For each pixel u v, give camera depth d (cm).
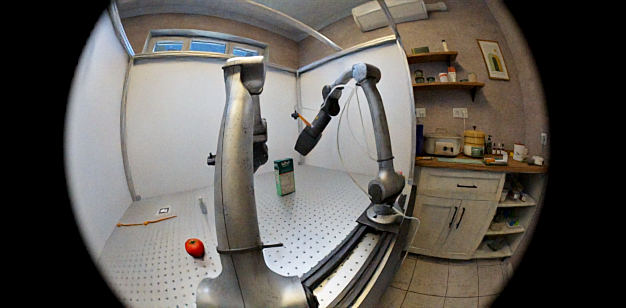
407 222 33.6
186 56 53.0
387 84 68.2
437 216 56.9
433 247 54.5
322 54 161.0
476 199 35.9
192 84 60.7
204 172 70.3
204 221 37.6
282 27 153.8
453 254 39.5
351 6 108.4
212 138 73.9
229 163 12.1
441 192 56.2
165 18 48.4
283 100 111.4
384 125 34.0
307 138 59.7
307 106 117.1
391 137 71.5
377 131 35.0
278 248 30.3
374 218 34.4
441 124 81.7
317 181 81.7
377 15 86.7
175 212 37.7
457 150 58.2
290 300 6.6
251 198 12.1
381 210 33.3
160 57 39.9
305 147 60.1
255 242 9.9
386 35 99.4
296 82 119.3
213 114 73.3
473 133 48.0
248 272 7.7
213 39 109.3
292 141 120.4
